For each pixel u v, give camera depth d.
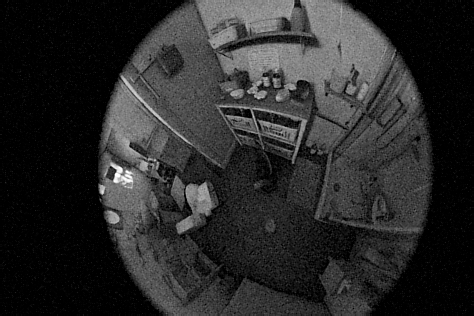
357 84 0.328
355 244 0.698
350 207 0.880
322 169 1.198
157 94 0.236
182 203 1.334
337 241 0.841
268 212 1.139
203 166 1.519
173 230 0.910
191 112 0.617
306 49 0.336
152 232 0.576
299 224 1.032
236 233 1.096
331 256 0.783
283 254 0.930
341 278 0.364
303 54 0.375
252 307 0.362
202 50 0.357
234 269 0.907
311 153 1.282
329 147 1.122
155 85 0.196
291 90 0.603
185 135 0.644
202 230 1.151
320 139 1.096
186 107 0.547
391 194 0.394
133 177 0.780
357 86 0.340
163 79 0.231
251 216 1.150
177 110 0.477
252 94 0.667
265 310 0.345
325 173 1.163
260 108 0.626
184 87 0.438
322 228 0.956
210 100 0.758
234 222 1.150
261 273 0.860
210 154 1.041
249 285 0.687
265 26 0.199
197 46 0.290
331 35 0.157
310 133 1.103
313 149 1.178
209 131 0.914
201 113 0.727
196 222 0.935
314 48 0.303
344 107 0.565
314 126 0.970
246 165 1.387
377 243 0.348
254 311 0.313
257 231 1.077
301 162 1.267
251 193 1.247
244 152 1.462
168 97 0.349
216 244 1.061
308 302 0.473
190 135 0.698
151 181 1.508
